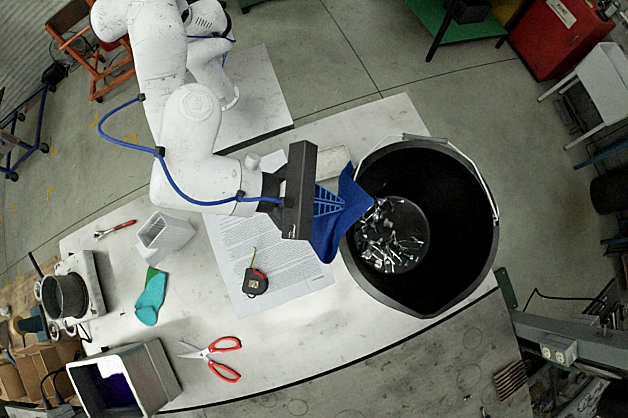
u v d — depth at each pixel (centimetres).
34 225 160.2
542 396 93.2
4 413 81.6
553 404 91.1
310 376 64.6
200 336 66.4
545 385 94.7
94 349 63.3
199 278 70.0
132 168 171.4
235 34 197.2
